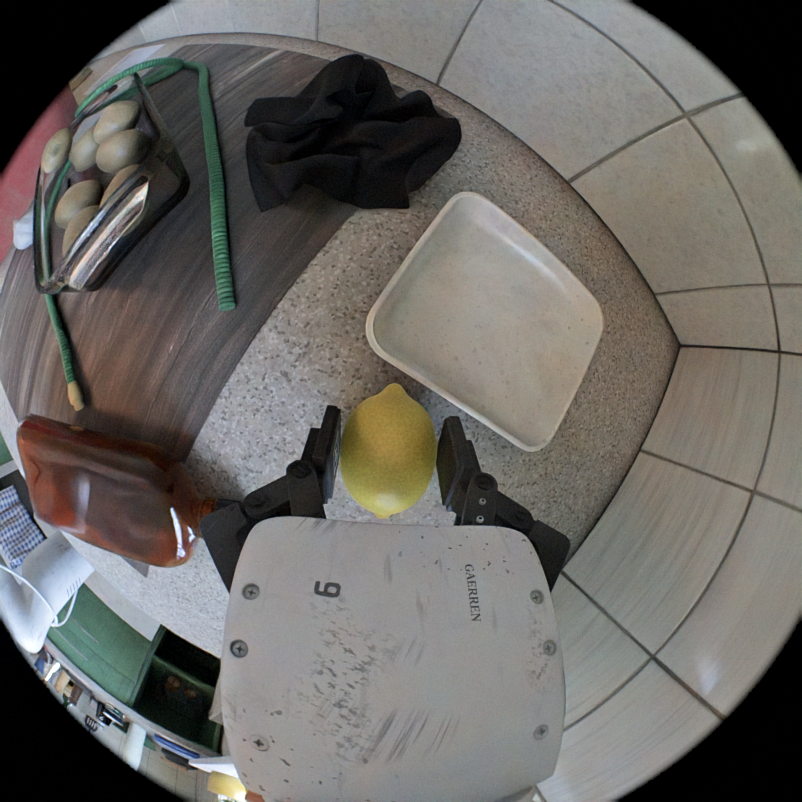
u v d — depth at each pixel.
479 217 0.178
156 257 0.146
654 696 0.063
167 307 0.154
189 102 0.119
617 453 0.239
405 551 0.082
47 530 0.233
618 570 0.186
